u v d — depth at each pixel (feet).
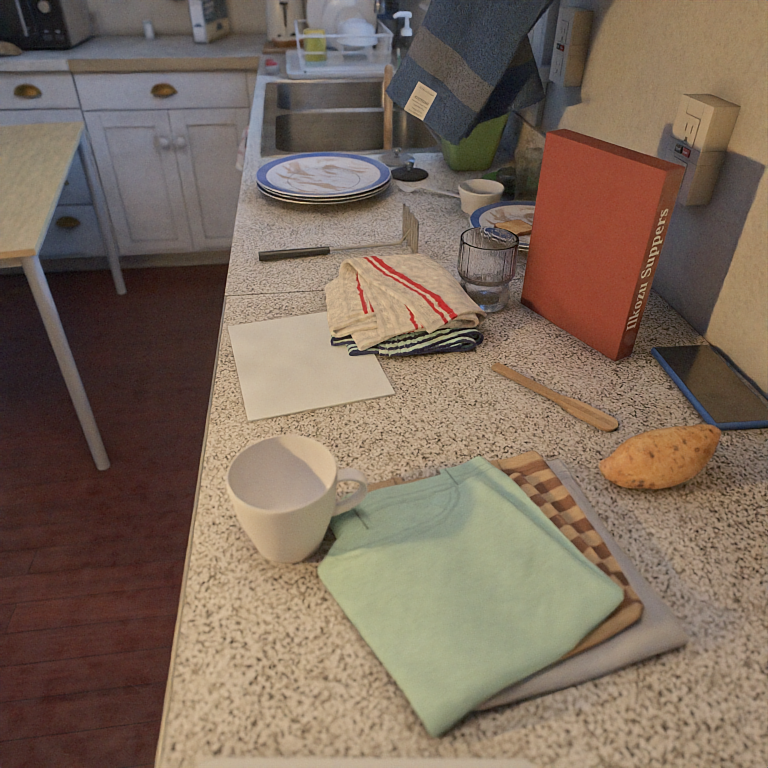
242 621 1.547
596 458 2.032
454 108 3.176
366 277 2.624
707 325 2.617
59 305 8.819
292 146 5.779
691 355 2.466
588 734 1.339
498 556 1.600
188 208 9.109
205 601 1.592
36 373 7.494
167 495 5.923
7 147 6.892
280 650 1.486
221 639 1.508
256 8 9.435
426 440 2.095
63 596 5.030
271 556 1.664
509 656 1.373
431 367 2.440
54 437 6.572
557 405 2.254
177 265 9.874
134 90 8.114
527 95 3.260
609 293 2.395
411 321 2.438
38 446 6.457
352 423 2.163
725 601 1.605
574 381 2.373
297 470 1.778
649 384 2.362
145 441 6.534
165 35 9.421
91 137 8.368
